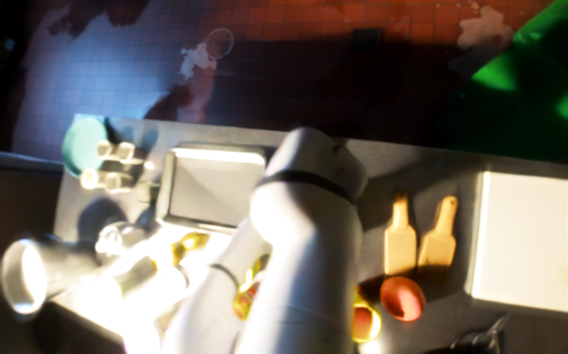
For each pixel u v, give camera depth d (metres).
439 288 0.519
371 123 1.405
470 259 0.508
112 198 0.766
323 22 1.529
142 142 0.754
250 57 1.638
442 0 1.355
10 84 2.346
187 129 0.715
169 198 0.708
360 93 1.434
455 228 0.521
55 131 2.079
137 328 0.572
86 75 2.036
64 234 0.811
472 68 1.288
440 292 0.517
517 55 0.643
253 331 0.135
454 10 1.334
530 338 0.463
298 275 0.152
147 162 0.742
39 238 1.432
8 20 2.481
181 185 0.702
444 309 0.512
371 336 0.437
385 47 1.418
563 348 0.444
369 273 0.558
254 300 0.584
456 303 0.507
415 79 1.362
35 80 2.230
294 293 0.142
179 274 0.657
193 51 1.762
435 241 0.518
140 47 1.900
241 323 0.215
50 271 0.589
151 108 1.815
